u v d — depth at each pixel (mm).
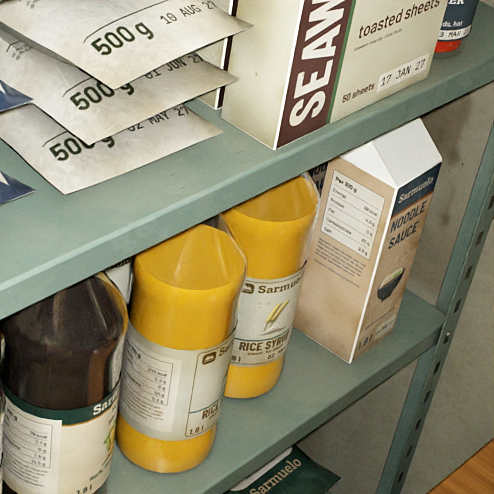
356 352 1303
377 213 1191
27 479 1017
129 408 1106
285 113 906
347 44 922
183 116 893
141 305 1034
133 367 1076
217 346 1051
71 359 929
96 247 802
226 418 1215
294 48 869
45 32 809
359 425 1644
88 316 955
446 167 1368
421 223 1259
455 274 1375
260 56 894
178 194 858
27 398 962
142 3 836
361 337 1291
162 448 1118
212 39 844
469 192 1358
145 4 836
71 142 838
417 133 1204
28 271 766
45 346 921
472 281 1404
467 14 1067
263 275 1133
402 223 1217
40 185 843
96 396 971
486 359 1434
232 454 1176
